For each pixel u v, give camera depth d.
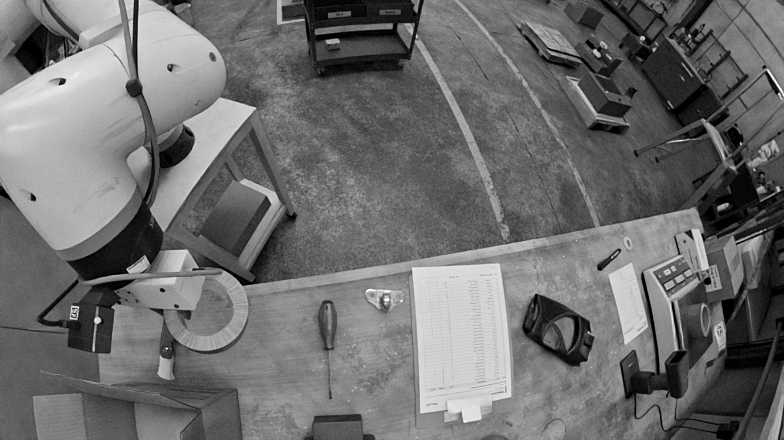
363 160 1.663
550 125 1.825
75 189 0.134
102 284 0.190
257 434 0.453
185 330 0.309
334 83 1.873
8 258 0.572
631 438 0.407
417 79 1.904
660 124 2.058
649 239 0.576
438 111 1.802
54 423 0.250
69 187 0.129
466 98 1.859
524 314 0.520
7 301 0.545
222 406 0.398
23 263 0.646
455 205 1.581
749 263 0.392
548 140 1.773
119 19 0.138
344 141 1.705
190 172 0.678
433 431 0.456
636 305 0.516
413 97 1.839
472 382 0.478
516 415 0.458
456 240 1.518
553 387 0.470
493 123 1.791
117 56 0.129
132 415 0.437
